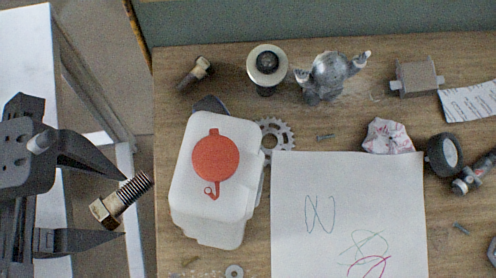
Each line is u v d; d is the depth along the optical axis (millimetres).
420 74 903
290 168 898
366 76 934
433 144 862
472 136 912
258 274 863
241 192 716
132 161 1660
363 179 894
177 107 922
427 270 863
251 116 919
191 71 913
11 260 461
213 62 939
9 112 516
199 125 739
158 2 815
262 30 918
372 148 876
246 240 874
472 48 946
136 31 880
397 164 877
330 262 866
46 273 880
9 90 948
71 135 519
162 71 936
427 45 947
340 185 893
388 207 885
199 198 709
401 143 875
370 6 862
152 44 940
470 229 878
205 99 865
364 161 890
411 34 952
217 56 942
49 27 974
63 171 928
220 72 935
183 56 942
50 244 492
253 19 882
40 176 406
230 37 935
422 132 913
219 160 710
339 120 917
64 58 1102
